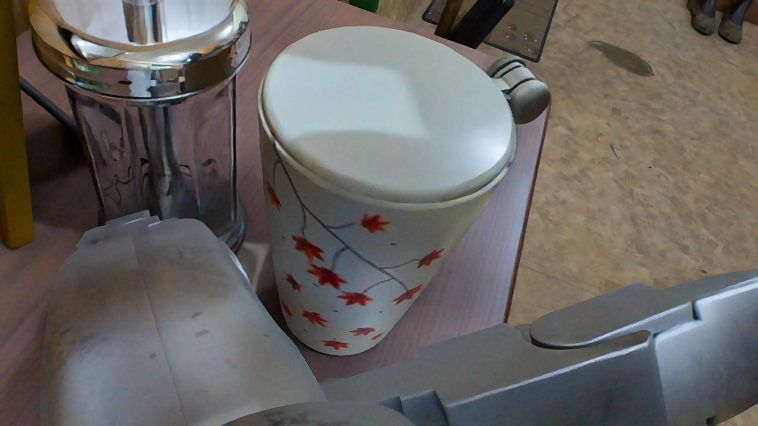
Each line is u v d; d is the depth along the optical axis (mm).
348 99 176
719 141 1866
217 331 81
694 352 94
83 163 316
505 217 350
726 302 96
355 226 170
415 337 285
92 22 179
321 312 228
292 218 185
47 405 76
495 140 179
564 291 1341
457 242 201
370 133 169
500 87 204
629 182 1643
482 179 169
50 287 266
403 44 204
